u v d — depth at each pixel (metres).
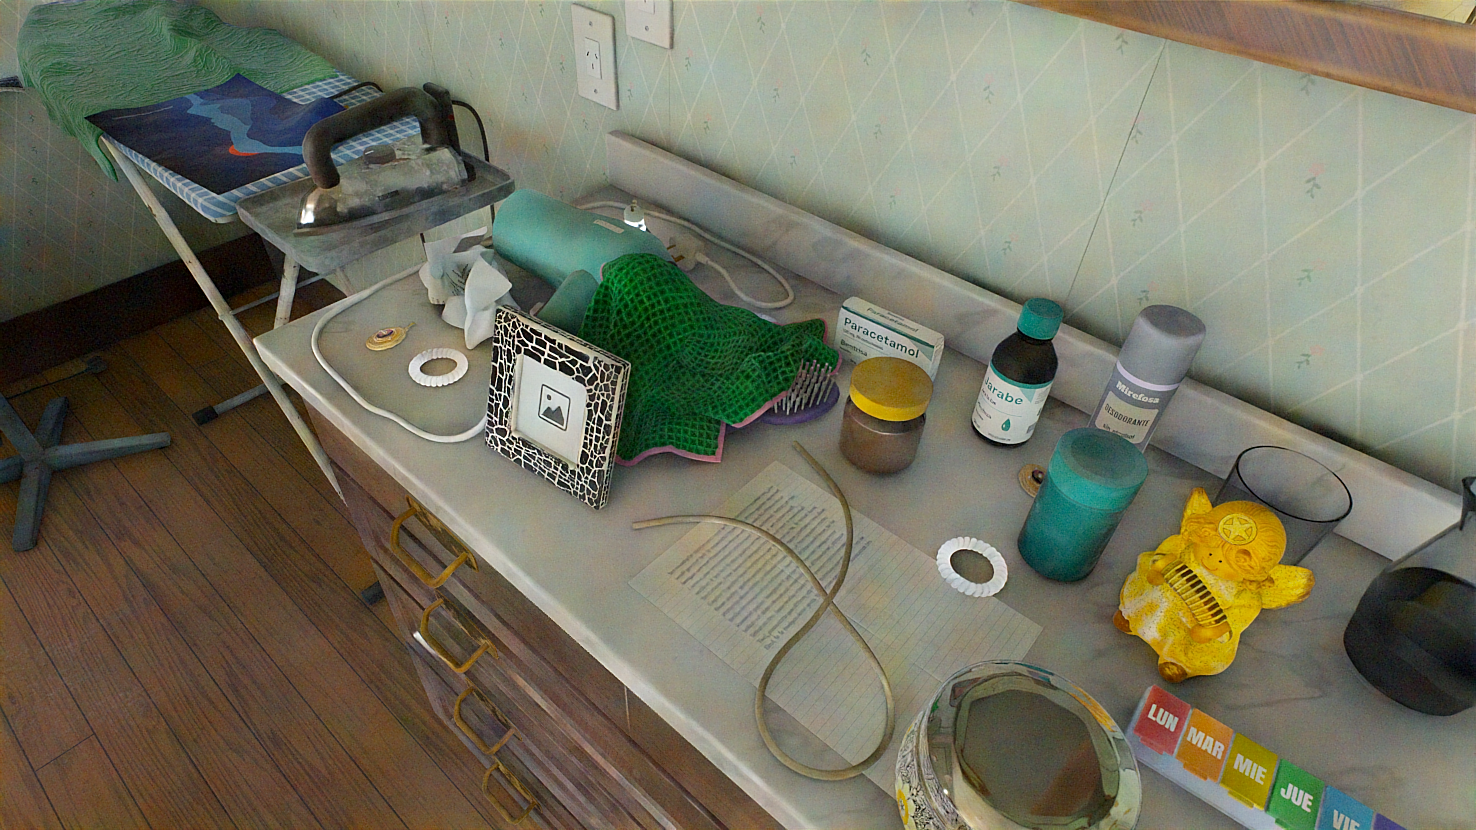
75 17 1.480
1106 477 0.554
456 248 0.832
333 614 1.583
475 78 1.240
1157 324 0.594
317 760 1.371
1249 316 0.670
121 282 2.121
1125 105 0.654
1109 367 0.729
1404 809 0.502
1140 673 0.565
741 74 0.897
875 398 0.650
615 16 0.980
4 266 1.920
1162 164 0.657
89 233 2.019
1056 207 0.733
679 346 0.682
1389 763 0.524
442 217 1.033
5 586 1.601
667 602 0.593
